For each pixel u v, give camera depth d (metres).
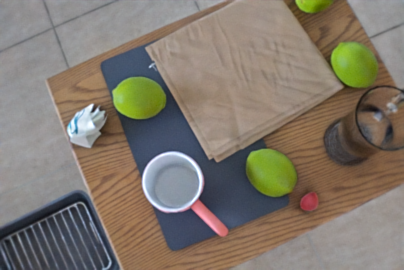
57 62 1.358
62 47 1.368
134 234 0.592
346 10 0.646
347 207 0.586
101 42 1.365
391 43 1.325
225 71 0.625
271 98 0.618
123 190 0.605
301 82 0.621
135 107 0.567
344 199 0.589
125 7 1.387
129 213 0.598
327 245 1.210
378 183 0.591
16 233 1.235
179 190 0.592
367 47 0.632
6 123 1.325
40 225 1.239
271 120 0.611
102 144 0.619
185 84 0.626
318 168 0.599
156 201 0.545
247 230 0.586
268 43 0.635
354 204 0.587
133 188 0.605
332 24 0.642
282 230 0.584
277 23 0.641
